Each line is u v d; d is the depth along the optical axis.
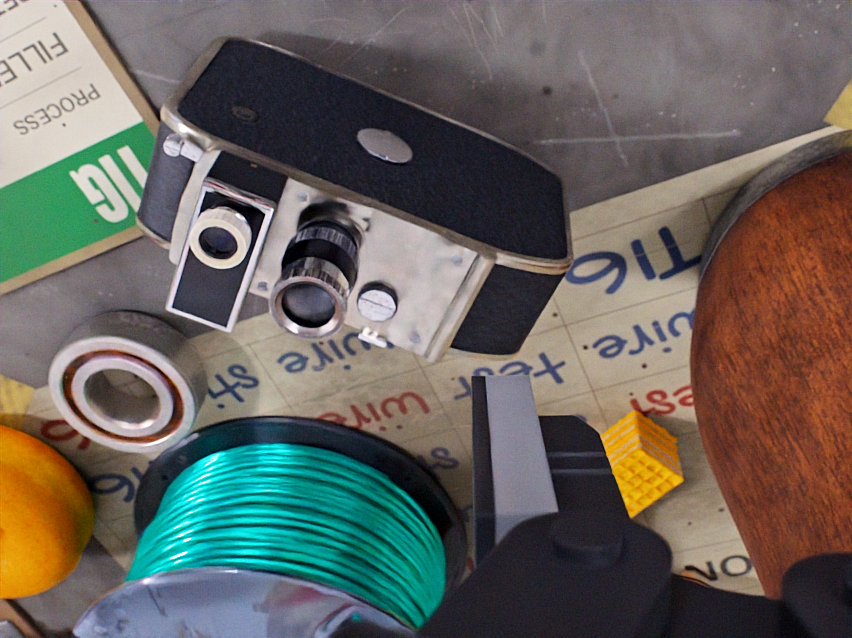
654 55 0.299
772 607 0.067
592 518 0.067
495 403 0.097
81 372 0.373
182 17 0.304
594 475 0.089
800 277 0.249
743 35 0.293
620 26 0.294
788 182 0.290
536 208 0.290
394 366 0.383
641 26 0.294
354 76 0.311
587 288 0.353
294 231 0.255
